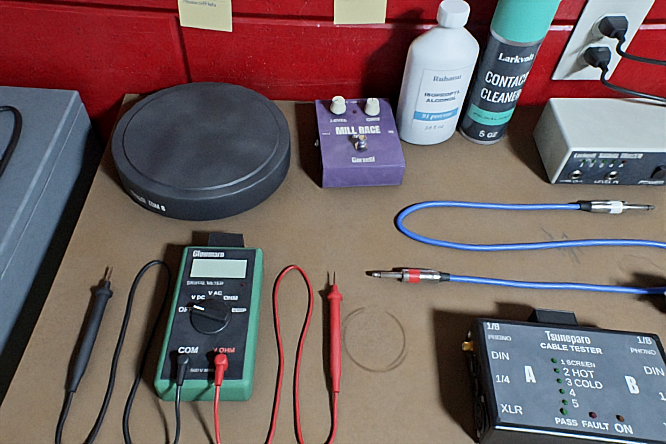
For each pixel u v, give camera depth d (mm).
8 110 671
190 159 600
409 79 628
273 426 459
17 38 682
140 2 642
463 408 478
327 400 477
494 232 605
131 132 624
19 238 578
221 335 473
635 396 446
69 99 692
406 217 614
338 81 721
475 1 637
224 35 671
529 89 731
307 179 647
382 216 614
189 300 494
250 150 613
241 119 646
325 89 730
